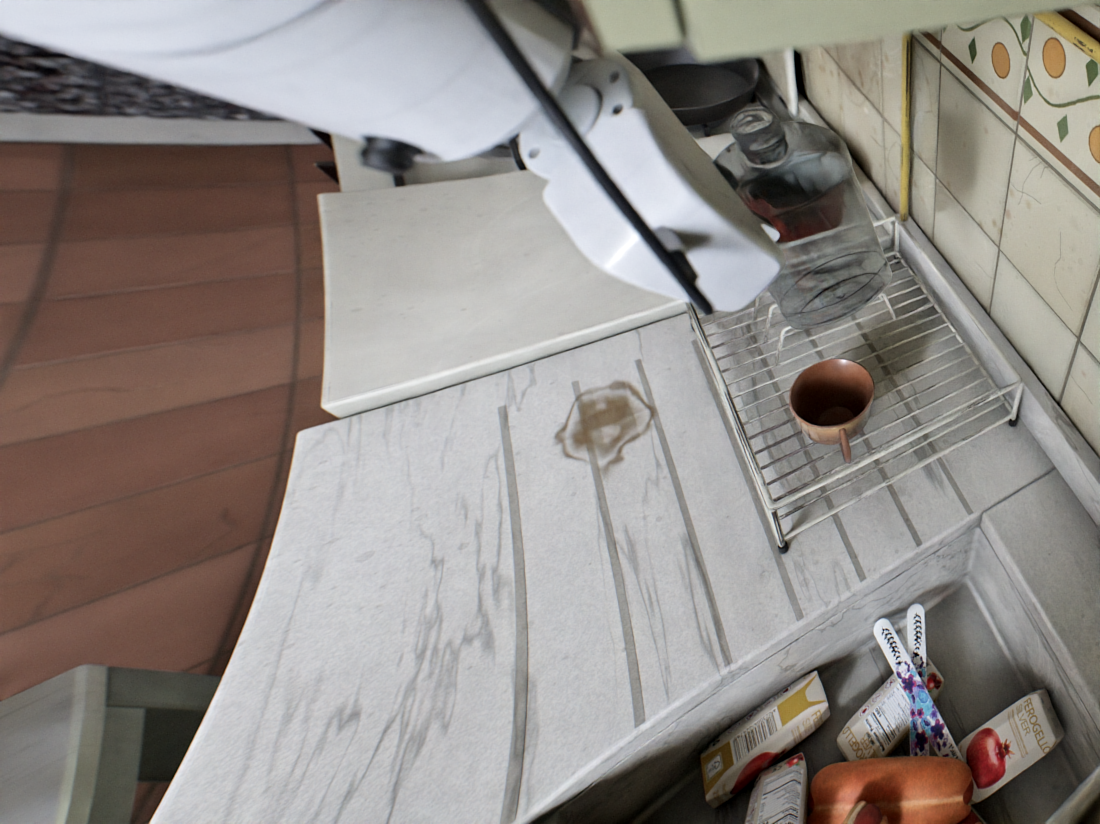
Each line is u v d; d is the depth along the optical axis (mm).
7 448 1555
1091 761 606
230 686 543
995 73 594
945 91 691
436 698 528
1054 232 594
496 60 234
